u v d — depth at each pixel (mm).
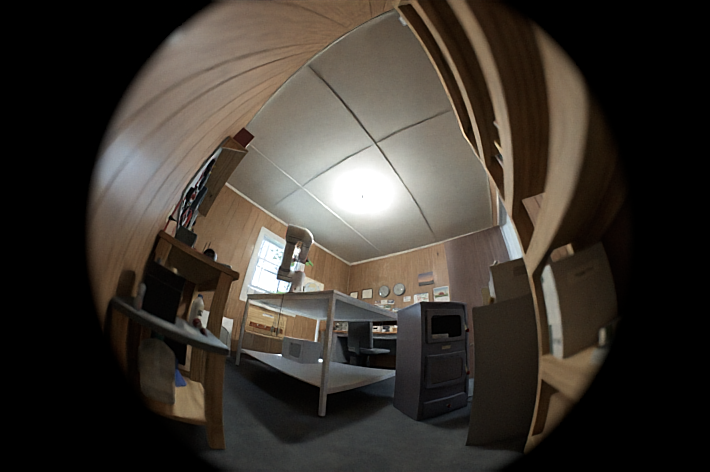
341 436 562
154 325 258
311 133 1828
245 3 82
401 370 1145
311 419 724
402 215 2949
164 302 375
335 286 4048
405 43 959
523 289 630
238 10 89
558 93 94
